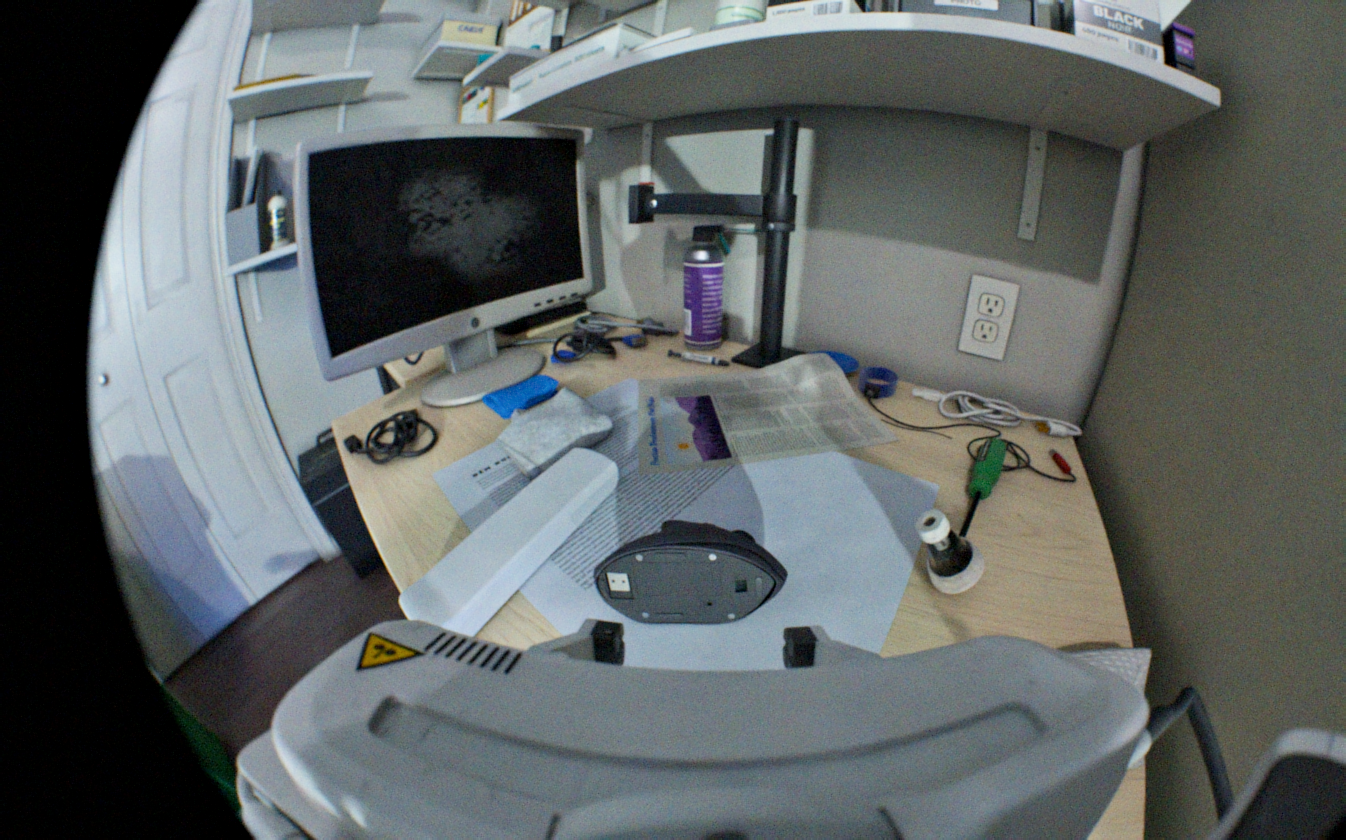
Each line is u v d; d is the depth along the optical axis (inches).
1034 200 17.28
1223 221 7.51
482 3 26.38
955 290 21.08
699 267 23.16
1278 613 3.02
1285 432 4.50
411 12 19.05
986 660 3.49
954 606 9.37
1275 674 2.25
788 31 10.48
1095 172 15.31
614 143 26.50
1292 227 4.13
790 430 17.40
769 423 17.80
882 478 14.70
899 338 23.47
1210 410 8.08
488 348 19.94
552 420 13.90
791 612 9.16
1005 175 17.61
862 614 9.18
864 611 9.27
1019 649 3.54
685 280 23.93
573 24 23.53
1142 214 14.24
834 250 23.15
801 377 21.79
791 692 3.12
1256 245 5.86
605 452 14.58
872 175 20.58
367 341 11.91
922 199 19.99
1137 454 12.54
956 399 21.14
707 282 23.65
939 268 21.02
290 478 21.14
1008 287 19.55
